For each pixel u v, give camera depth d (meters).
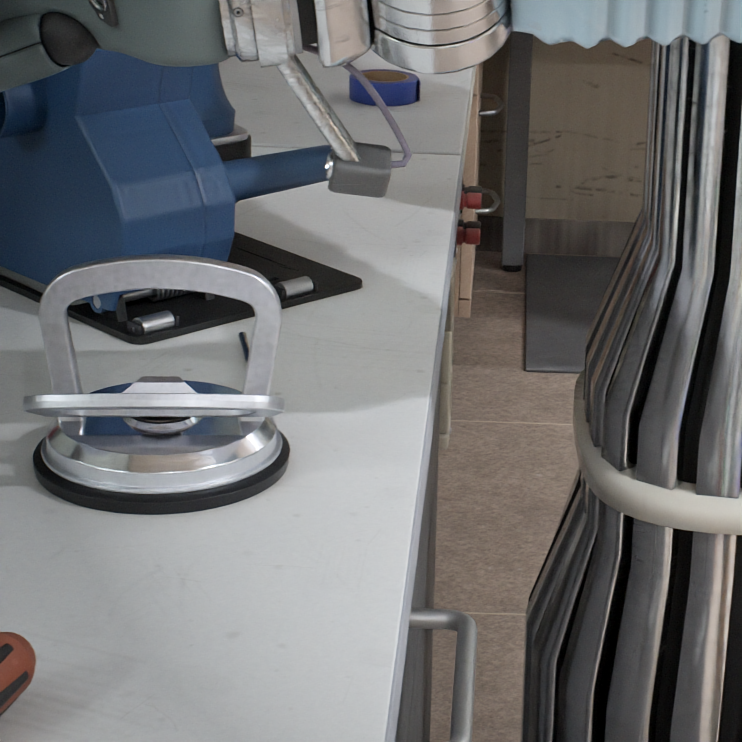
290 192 1.406
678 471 1.288
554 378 3.131
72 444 0.909
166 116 1.136
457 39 0.822
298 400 1.036
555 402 3.034
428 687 1.573
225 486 0.909
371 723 0.738
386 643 0.796
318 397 1.041
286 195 1.398
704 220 1.266
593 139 3.702
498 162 3.706
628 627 1.319
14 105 1.100
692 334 1.275
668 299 1.299
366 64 1.823
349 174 0.865
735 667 1.316
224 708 0.742
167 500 0.895
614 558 1.327
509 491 2.712
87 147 1.097
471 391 3.057
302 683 0.762
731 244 1.290
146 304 1.151
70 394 0.879
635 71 3.669
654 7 0.826
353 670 0.774
